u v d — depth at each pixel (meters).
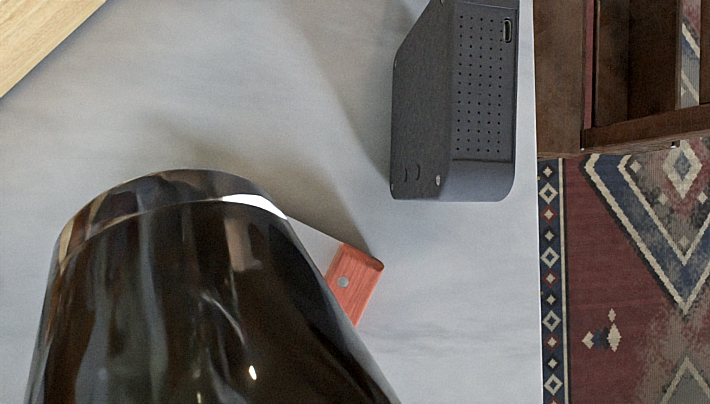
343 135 0.222
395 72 0.218
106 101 0.200
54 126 0.196
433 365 0.231
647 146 0.499
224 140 0.210
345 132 0.222
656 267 1.100
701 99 0.409
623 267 1.081
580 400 1.058
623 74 0.570
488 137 0.143
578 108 0.542
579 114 0.542
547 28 0.533
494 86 0.143
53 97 0.196
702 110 0.401
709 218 1.132
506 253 0.240
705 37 0.406
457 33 0.140
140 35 0.203
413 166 0.178
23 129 0.193
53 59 0.196
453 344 0.234
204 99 0.208
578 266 1.056
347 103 0.222
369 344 0.225
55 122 0.196
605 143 0.509
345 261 0.201
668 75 0.511
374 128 0.225
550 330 1.042
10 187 0.193
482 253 0.237
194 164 0.208
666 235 1.106
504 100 0.144
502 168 0.143
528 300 0.242
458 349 0.234
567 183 1.050
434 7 0.156
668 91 0.511
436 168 0.149
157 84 0.204
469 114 0.141
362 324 0.224
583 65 0.570
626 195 1.082
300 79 0.217
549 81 0.534
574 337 1.055
